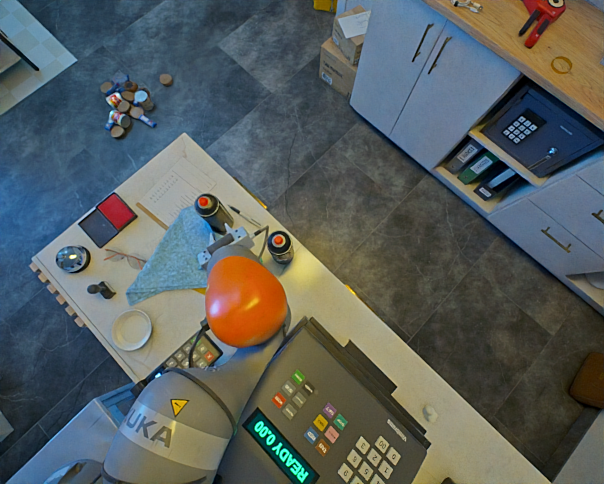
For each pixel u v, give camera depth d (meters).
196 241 0.811
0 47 1.894
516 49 0.991
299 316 0.791
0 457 1.500
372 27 1.327
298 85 2.005
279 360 0.619
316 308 0.796
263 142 1.907
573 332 1.657
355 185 1.845
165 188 0.868
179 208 0.855
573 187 1.187
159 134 1.915
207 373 0.390
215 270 0.468
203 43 2.077
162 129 1.923
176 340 0.775
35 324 1.645
